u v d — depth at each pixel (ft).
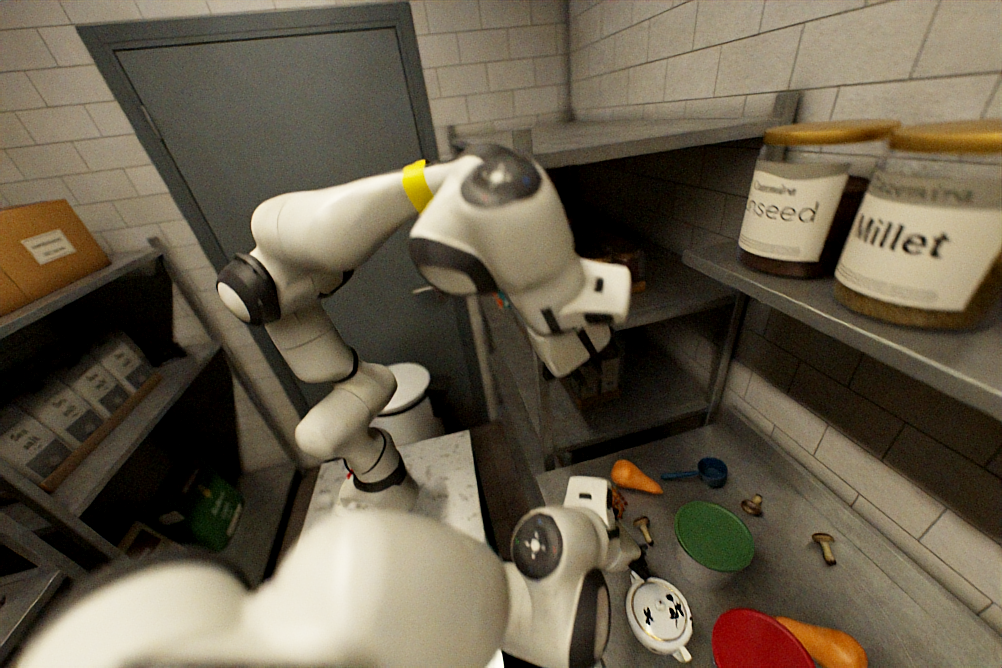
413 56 4.526
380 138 4.870
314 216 1.500
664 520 2.718
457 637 0.777
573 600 1.364
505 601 0.940
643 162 3.858
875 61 1.830
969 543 1.895
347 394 2.566
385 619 0.666
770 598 2.240
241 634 0.616
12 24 3.647
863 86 1.899
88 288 3.629
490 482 6.620
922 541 2.104
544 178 0.992
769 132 1.697
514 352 4.593
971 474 1.825
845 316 1.505
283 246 1.606
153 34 3.901
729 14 2.537
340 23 4.216
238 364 5.933
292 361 2.303
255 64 4.216
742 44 2.493
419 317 6.293
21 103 3.926
